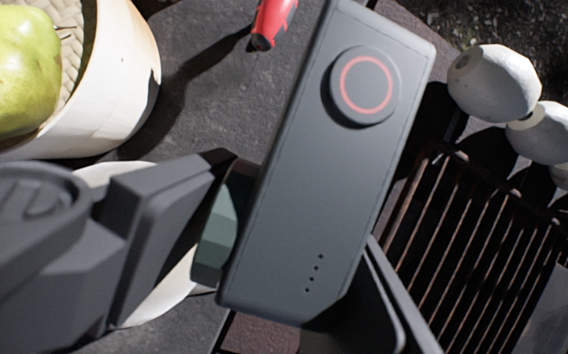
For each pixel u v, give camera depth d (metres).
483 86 0.241
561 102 1.018
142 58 0.190
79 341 0.251
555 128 0.260
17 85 0.098
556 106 0.264
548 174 0.370
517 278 0.609
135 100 0.198
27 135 0.138
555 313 0.393
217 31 0.238
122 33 0.155
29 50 0.103
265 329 0.302
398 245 0.683
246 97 0.253
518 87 0.230
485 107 0.259
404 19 0.281
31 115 0.110
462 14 0.845
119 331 0.259
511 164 0.349
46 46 0.113
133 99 0.194
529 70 0.226
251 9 0.242
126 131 0.217
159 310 0.188
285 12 0.173
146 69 0.200
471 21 0.857
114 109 0.176
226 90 0.248
